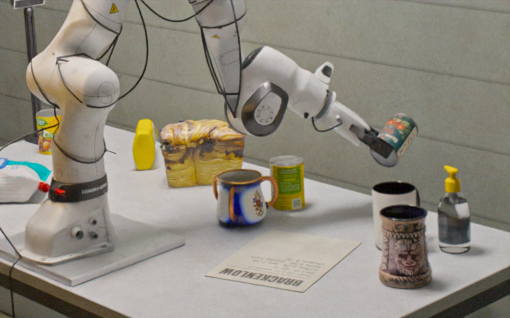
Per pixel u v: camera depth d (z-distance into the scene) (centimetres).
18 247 294.0
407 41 315.1
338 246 285.7
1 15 443.7
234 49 304.7
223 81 306.7
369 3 322.0
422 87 314.0
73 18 288.8
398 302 256.8
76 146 287.4
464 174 308.9
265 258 282.6
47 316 453.3
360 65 327.5
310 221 302.1
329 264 276.7
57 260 284.8
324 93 297.1
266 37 350.7
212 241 295.2
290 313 256.0
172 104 384.4
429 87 312.4
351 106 332.0
